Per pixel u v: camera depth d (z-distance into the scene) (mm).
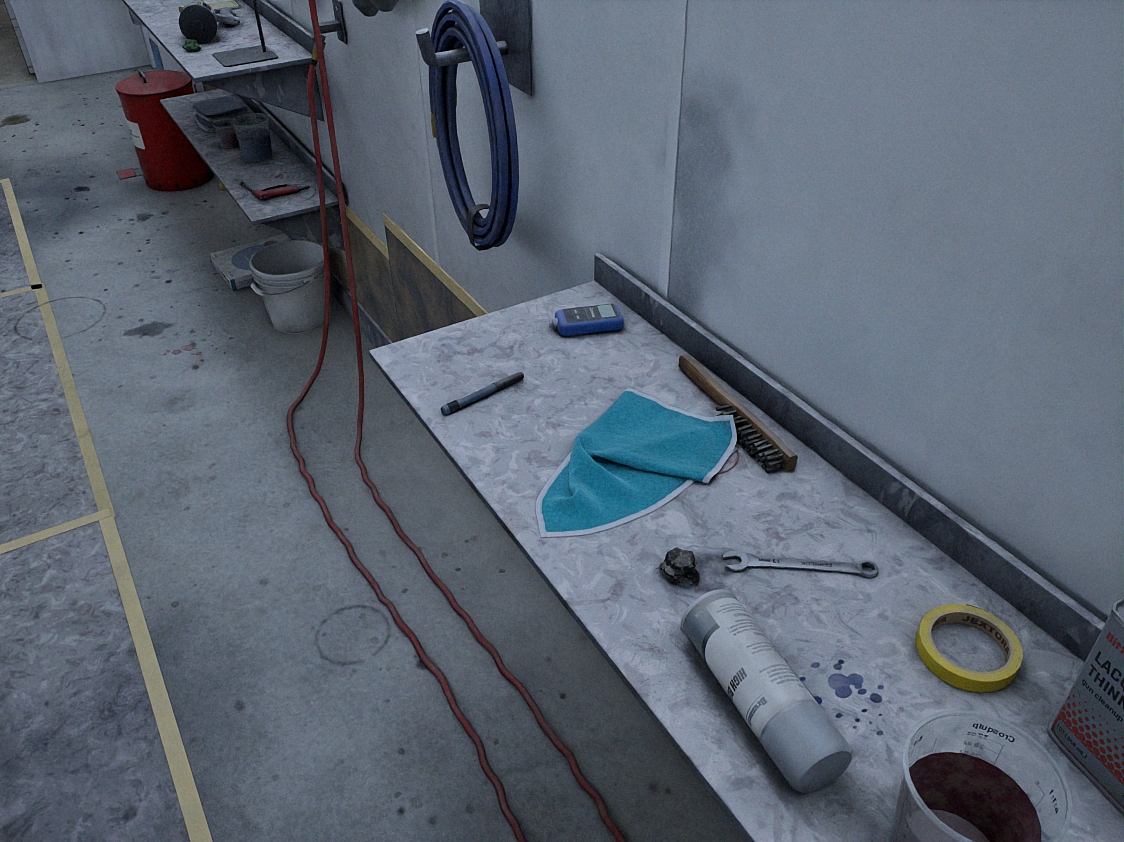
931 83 908
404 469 2581
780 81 1084
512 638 2109
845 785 839
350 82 2441
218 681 2029
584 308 1456
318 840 1741
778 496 1143
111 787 1832
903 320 1040
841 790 835
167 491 2525
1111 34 748
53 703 1990
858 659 948
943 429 1041
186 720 1952
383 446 2662
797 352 1217
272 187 2847
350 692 2001
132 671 2052
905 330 1042
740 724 890
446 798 1803
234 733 1925
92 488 2538
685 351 1401
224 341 3118
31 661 2079
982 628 972
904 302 1030
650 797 1798
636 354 1397
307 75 2615
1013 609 996
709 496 1145
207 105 3307
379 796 1809
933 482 1081
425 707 1967
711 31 1160
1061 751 862
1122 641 766
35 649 2105
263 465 2605
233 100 3348
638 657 955
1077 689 828
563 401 1306
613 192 1484
